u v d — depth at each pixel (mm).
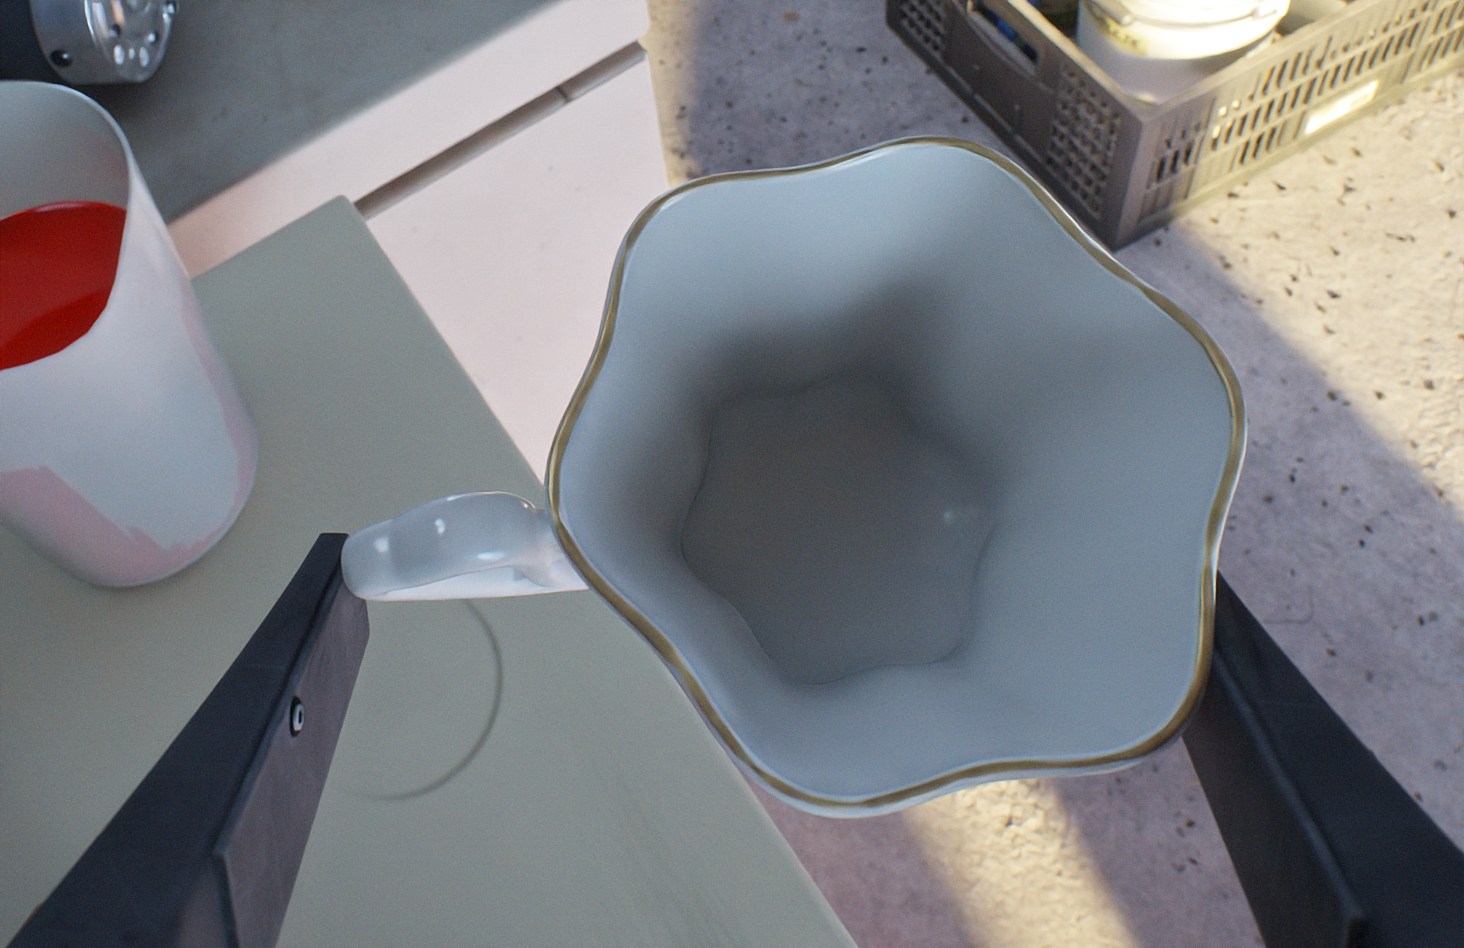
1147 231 1548
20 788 497
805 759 144
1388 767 1202
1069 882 1194
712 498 200
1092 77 1433
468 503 153
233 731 137
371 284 603
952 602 190
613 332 157
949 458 196
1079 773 135
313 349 588
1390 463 1357
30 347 484
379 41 749
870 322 185
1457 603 1270
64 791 494
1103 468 163
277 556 533
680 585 163
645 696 477
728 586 196
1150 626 145
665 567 165
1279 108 1611
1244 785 130
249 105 737
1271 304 1479
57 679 520
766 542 199
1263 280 1498
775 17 1855
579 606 500
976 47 1630
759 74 1800
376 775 477
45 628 533
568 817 458
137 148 733
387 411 563
